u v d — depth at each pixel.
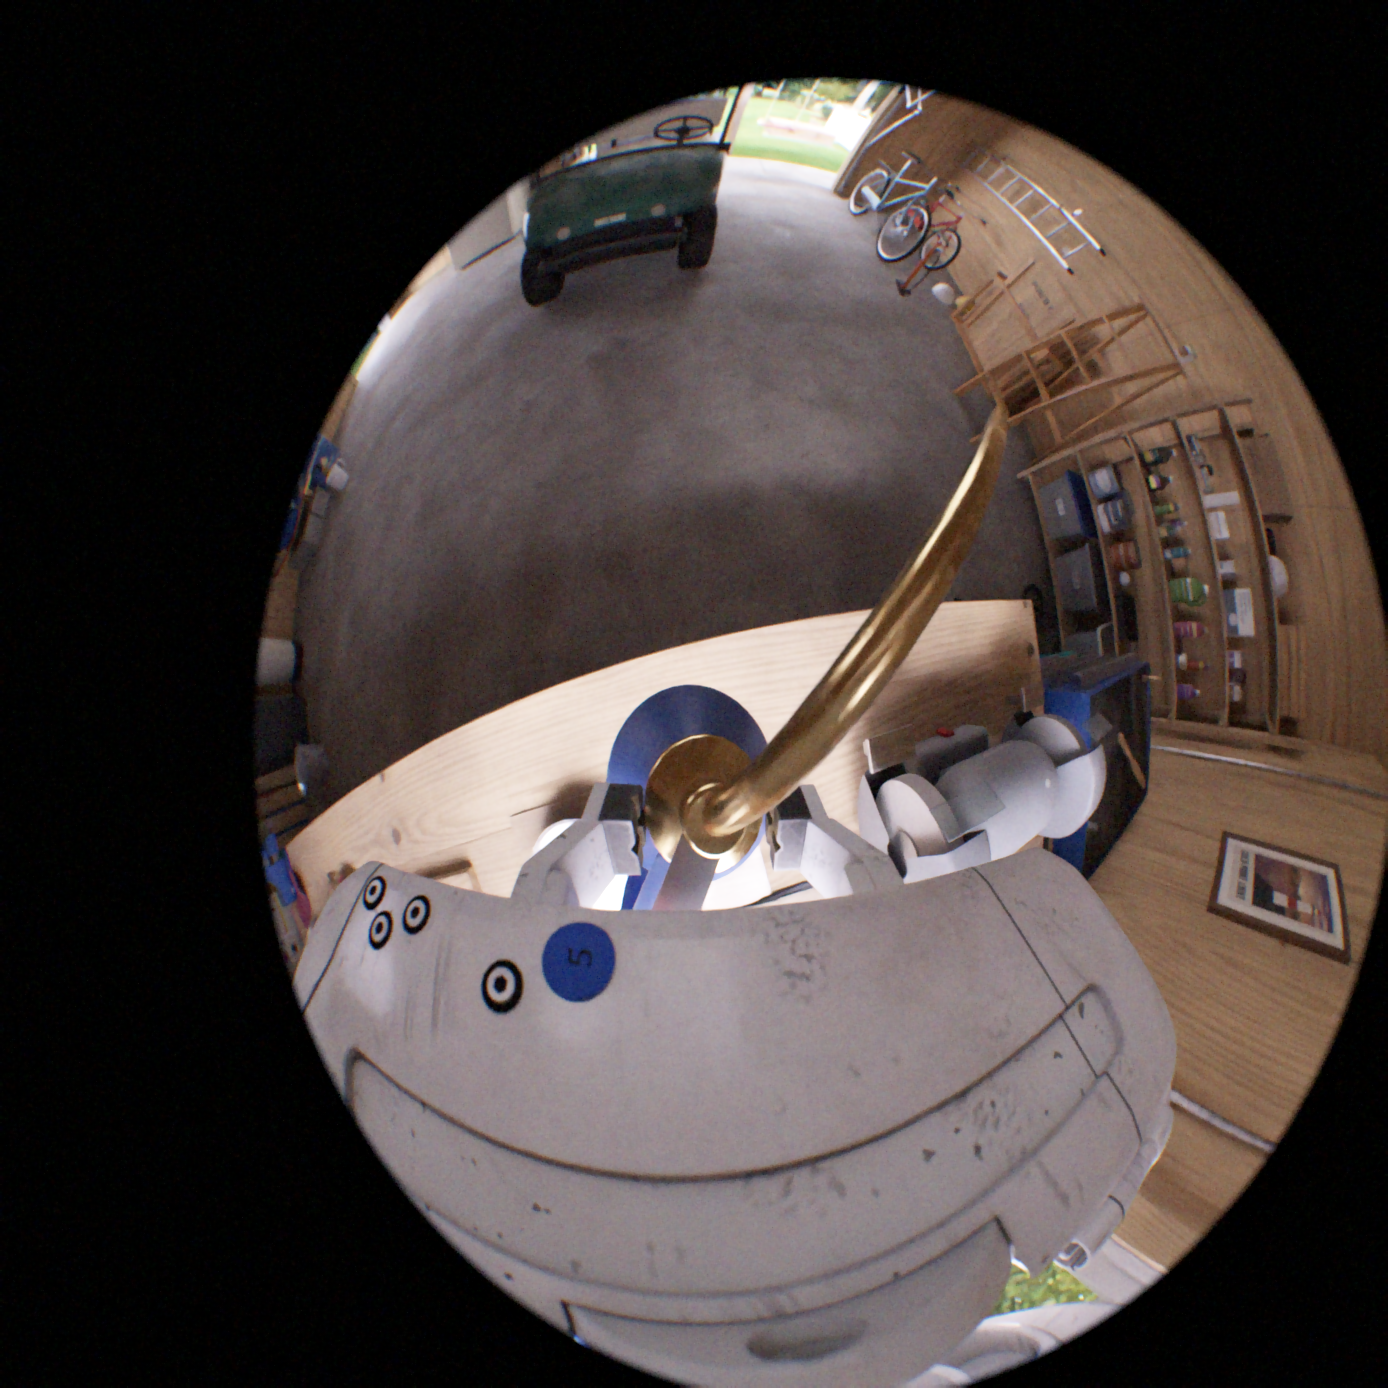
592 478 0.919
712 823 0.075
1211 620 0.992
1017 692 0.573
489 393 0.537
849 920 0.055
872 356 1.284
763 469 1.182
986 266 1.091
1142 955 0.411
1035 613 1.889
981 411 1.612
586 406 0.826
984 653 0.529
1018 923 0.058
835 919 0.054
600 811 0.073
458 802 0.249
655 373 0.917
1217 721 1.072
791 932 0.050
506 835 0.284
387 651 0.534
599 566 0.995
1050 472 1.811
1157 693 1.519
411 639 0.617
